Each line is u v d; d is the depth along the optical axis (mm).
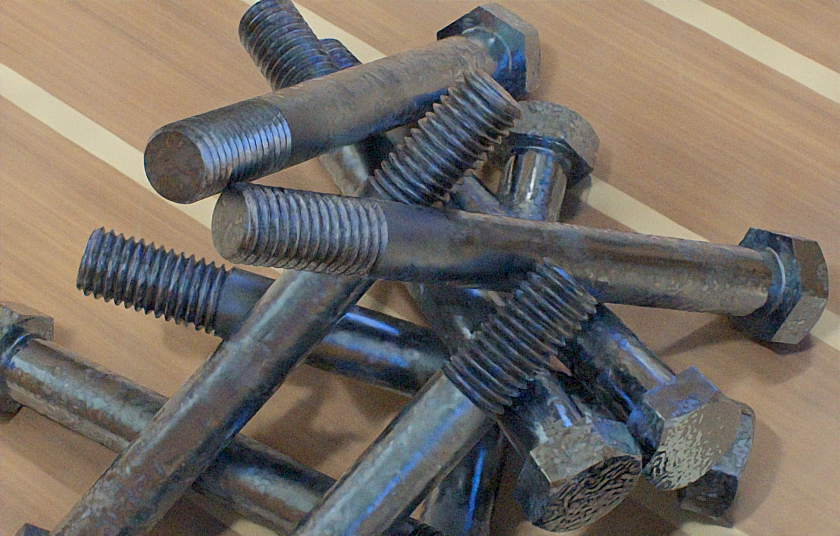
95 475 494
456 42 506
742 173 520
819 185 517
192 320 468
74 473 494
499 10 526
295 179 529
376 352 463
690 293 469
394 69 475
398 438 433
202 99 543
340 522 433
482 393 432
